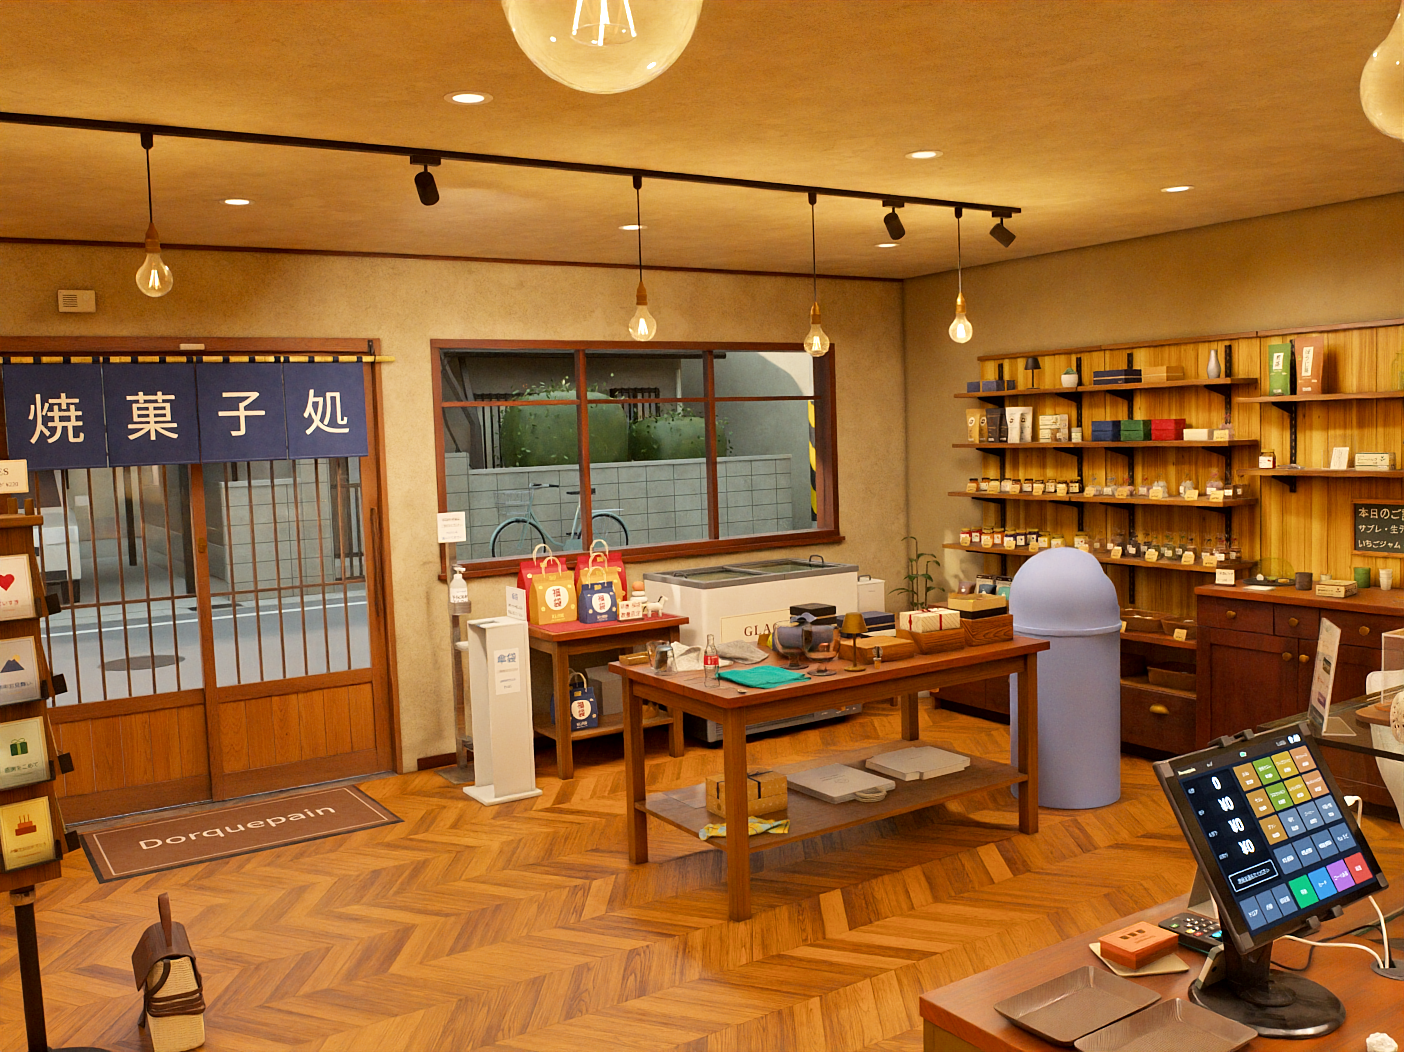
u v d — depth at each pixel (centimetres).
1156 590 602.6
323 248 550.3
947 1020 146.3
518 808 527.1
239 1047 322.2
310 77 291.4
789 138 372.4
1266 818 141.5
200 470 536.7
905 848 460.6
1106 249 616.3
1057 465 650.5
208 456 527.4
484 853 471.0
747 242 579.3
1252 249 548.1
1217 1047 134.0
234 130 337.4
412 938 391.7
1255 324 549.6
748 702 390.2
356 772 581.2
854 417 730.5
